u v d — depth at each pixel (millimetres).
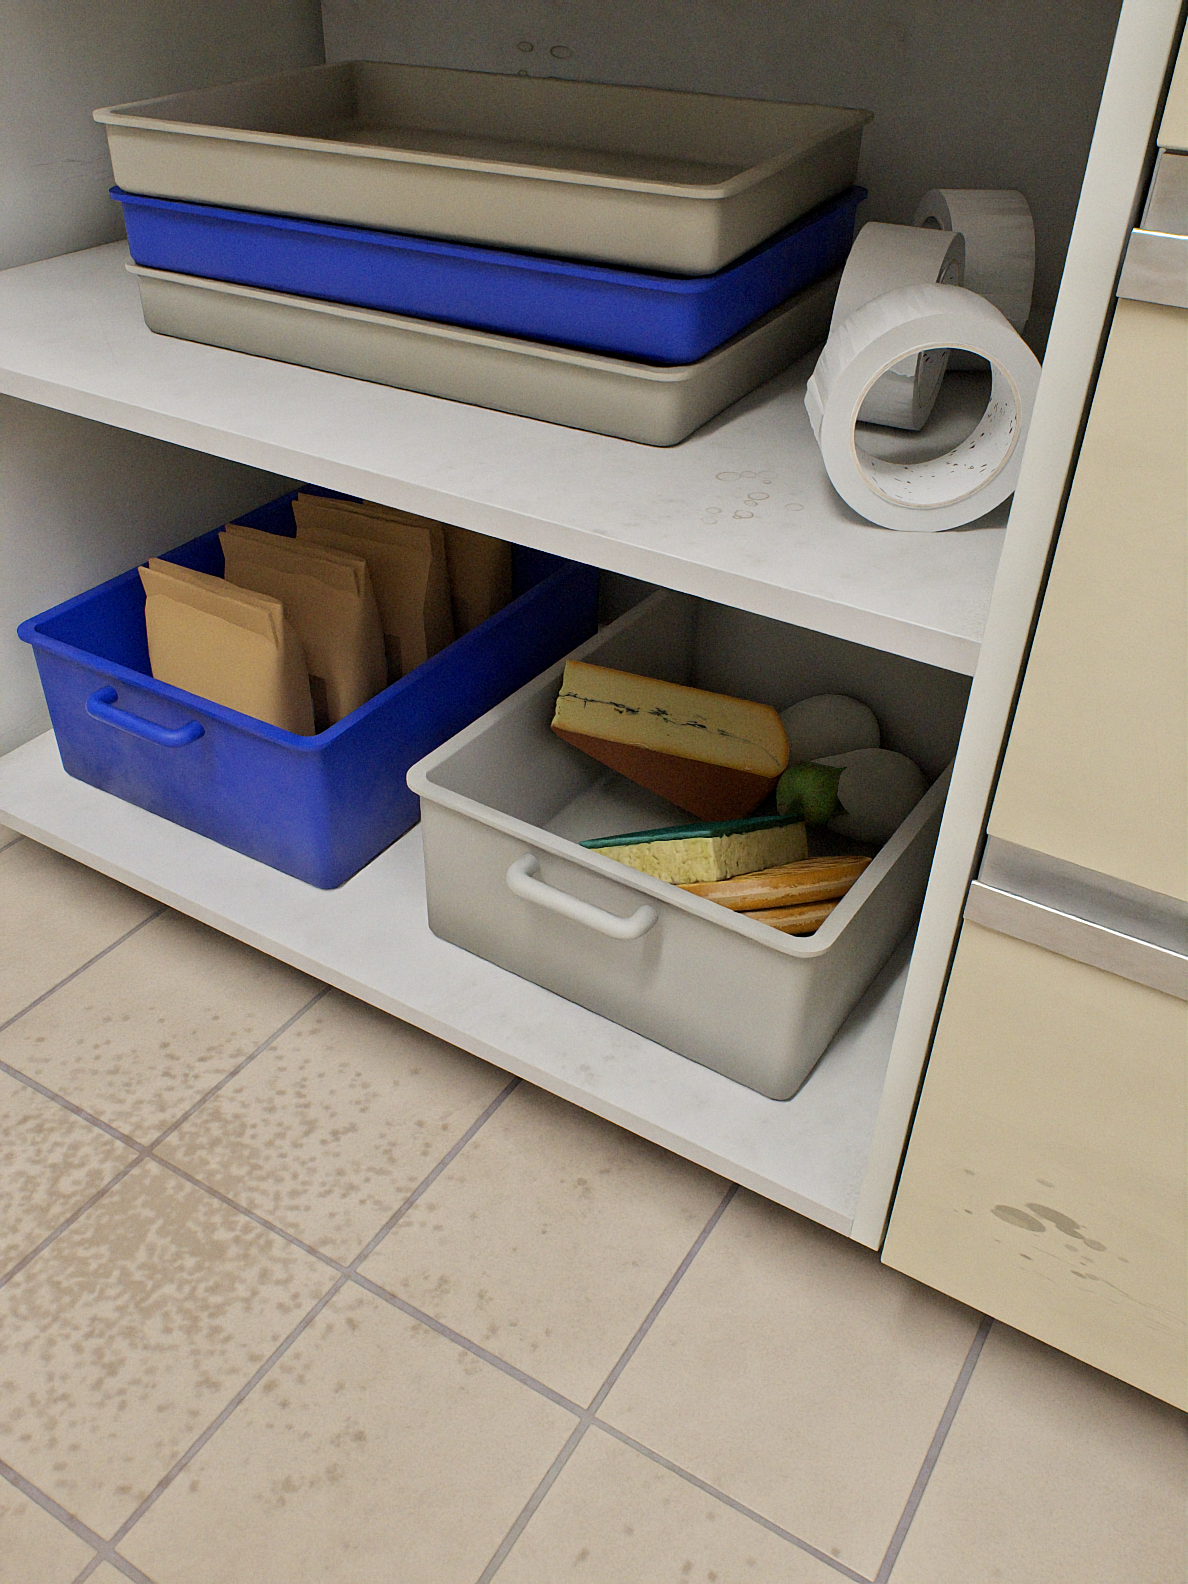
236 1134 974
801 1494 772
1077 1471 787
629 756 990
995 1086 664
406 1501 763
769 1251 905
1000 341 607
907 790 1022
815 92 1005
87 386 802
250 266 812
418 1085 1016
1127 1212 660
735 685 1211
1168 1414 817
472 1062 1037
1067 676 535
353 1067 1029
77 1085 1008
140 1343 838
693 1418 808
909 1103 714
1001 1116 672
